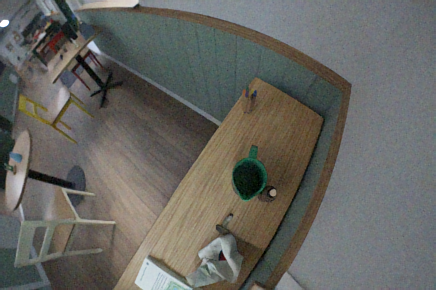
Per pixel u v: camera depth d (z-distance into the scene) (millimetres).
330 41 329
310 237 237
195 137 1359
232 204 415
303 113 506
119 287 319
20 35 2406
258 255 364
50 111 1036
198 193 427
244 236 384
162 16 616
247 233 387
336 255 148
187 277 305
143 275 324
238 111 512
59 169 1277
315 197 299
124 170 1270
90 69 1276
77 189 1173
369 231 118
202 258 361
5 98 1544
